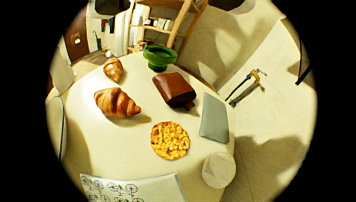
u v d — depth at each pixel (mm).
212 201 58
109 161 60
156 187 58
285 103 91
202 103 227
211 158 102
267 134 127
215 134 166
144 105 150
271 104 158
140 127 121
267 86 205
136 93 157
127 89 152
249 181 74
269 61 205
